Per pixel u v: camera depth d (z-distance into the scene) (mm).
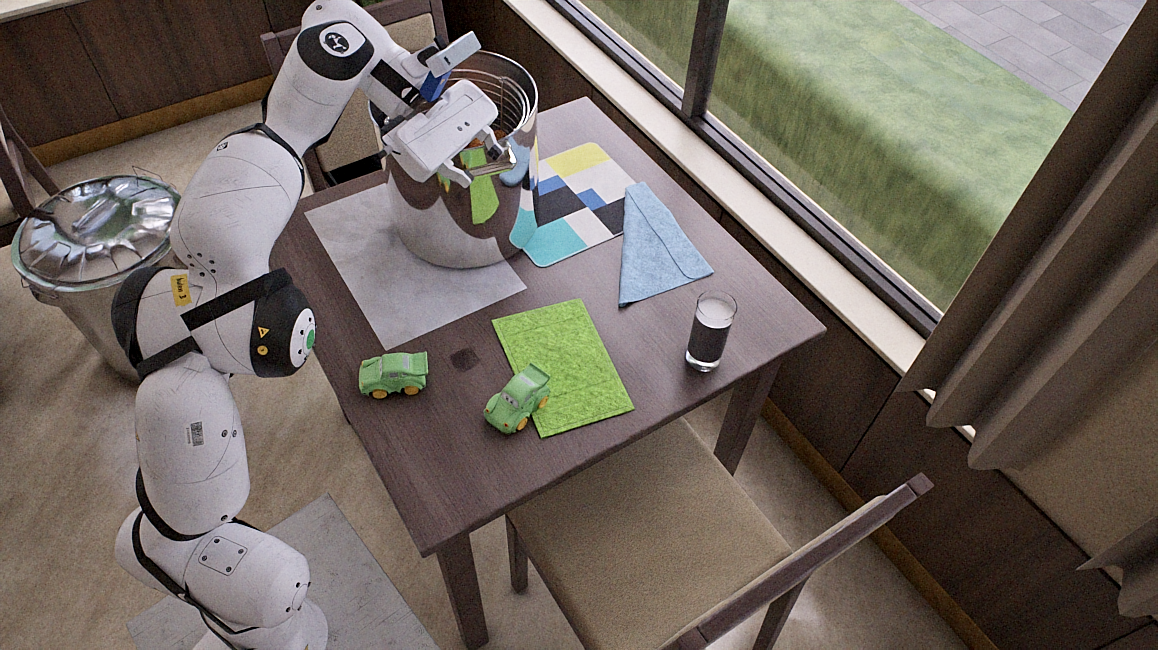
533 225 1555
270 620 926
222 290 827
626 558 1477
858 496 1979
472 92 1168
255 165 846
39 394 2196
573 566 1464
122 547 946
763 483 2094
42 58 2538
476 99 1170
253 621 924
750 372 1401
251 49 2904
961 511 1669
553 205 1644
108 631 1803
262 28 2871
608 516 1528
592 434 1307
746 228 1905
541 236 1586
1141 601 1251
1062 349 1201
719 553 1488
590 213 1632
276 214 856
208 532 909
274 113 1059
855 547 1989
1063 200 1155
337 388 1348
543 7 2477
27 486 2021
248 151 851
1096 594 1441
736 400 1686
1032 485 1482
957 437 1589
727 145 2034
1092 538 1410
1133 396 1227
